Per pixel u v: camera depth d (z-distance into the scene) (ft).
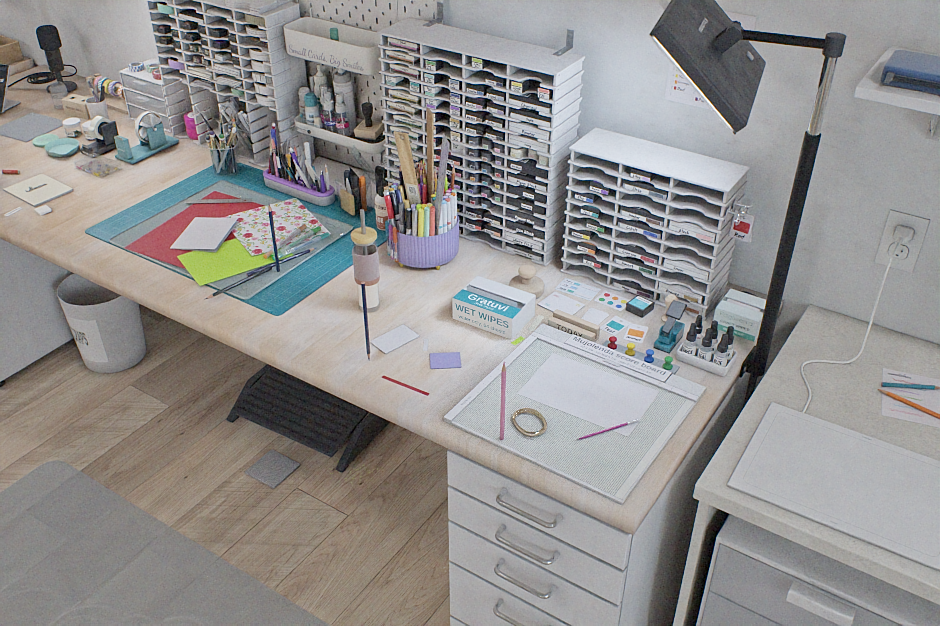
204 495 8.149
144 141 8.070
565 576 5.366
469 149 6.529
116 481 8.285
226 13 7.266
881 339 5.876
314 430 8.501
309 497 8.135
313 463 8.471
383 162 7.227
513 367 5.652
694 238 6.000
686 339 5.671
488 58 6.022
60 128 8.542
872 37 5.177
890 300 5.881
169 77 8.019
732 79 4.698
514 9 6.365
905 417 5.275
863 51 5.240
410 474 8.360
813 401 5.388
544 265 6.628
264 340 5.915
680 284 6.100
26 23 9.710
